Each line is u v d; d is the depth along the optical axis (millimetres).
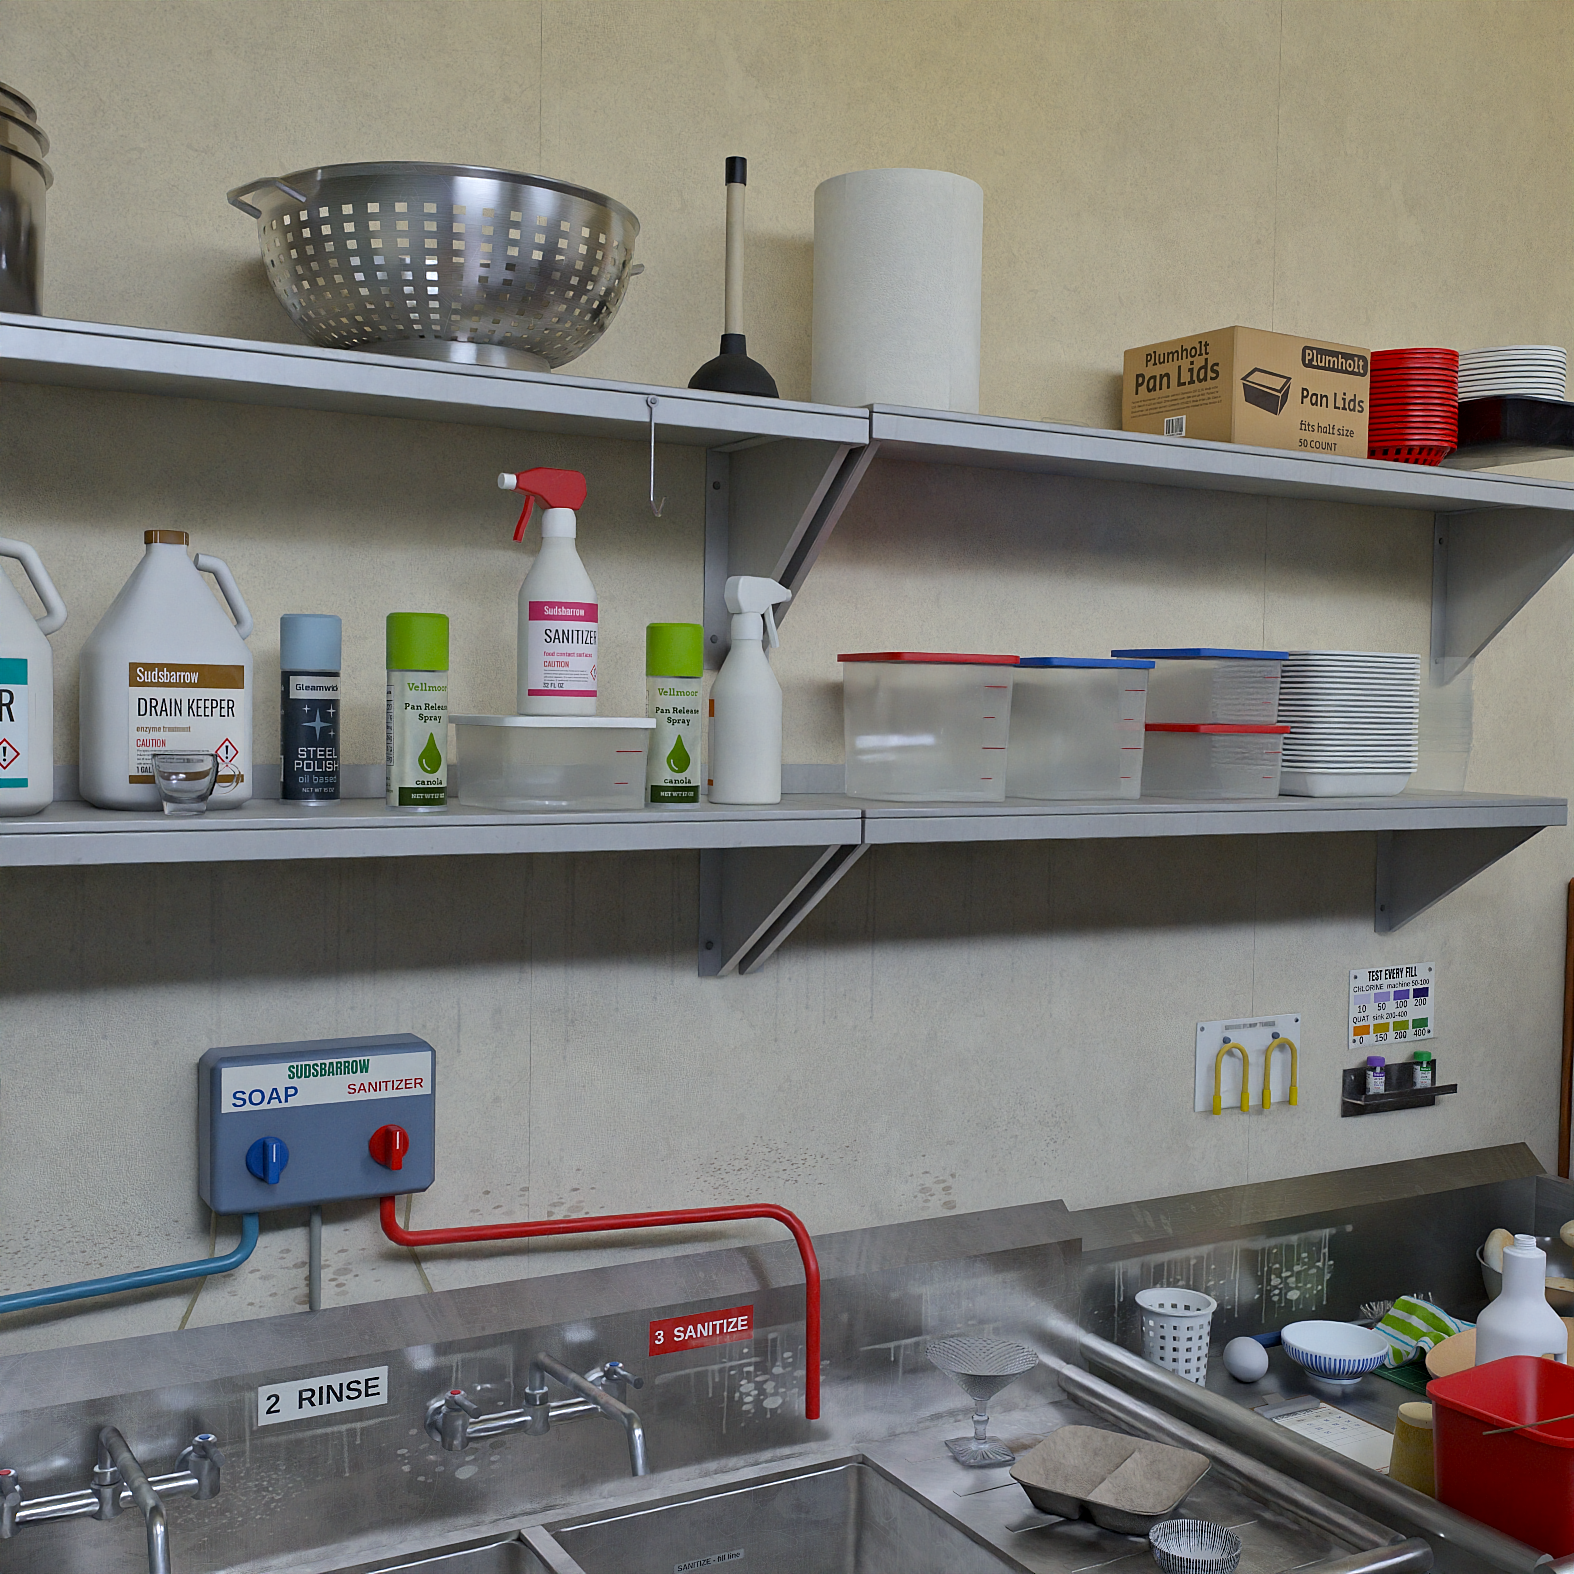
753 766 2149
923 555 2541
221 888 2090
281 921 2126
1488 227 3067
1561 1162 3258
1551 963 3238
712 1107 2419
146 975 2054
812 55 2416
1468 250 3046
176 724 1843
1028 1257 2604
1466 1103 3147
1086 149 2645
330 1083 2077
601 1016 2333
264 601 2098
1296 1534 2225
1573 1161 3295
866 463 2160
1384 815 2549
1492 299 3080
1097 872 2721
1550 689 3201
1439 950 3094
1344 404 2546
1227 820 2405
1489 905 3151
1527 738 3178
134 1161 2058
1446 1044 3114
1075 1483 2318
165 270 2027
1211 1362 2769
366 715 2164
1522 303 3117
